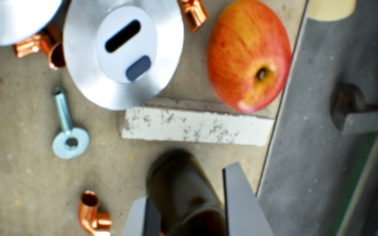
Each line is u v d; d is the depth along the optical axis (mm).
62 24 260
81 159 316
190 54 311
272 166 1614
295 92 1464
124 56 234
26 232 328
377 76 1614
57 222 336
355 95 1431
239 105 274
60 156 299
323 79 1492
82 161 317
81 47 222
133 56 236
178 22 241
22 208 315
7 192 303
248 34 255
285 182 1702
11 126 279
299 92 1473
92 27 218
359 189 1657
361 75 1571
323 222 1989
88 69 230
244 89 264
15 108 274
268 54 257
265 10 265
